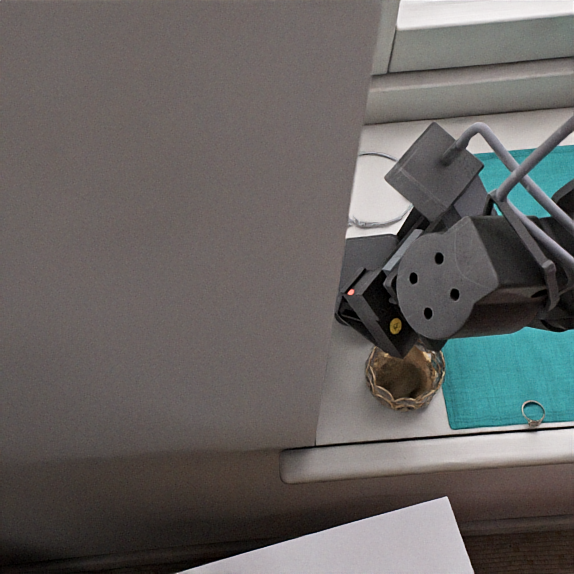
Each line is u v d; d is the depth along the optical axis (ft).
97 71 0.626
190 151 0.740
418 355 2.181
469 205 1.590
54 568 4.386
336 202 0.856
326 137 0.737
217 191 0.813
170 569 4.723
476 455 2.081
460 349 2.188
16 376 1.330
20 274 0.960
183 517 3.269
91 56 0.610
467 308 1.384
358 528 1.850
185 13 0.575
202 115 0.690
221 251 0.946
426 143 1.572
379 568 1.818
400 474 2.089
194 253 0.945
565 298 1.538
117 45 0.601
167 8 0.569
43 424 1.643
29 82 0.633
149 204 0.827
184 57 0.618
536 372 2.162
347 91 0.675
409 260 1.494
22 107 0.661
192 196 0.818
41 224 0.849
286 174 0.793
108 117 0.682
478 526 4.439
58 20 0.573
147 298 1.063
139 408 1.595
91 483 2.336
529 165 1.246
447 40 2.219
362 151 2.424
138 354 1.279
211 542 4.382
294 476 2.065
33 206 0.812
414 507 1.868
